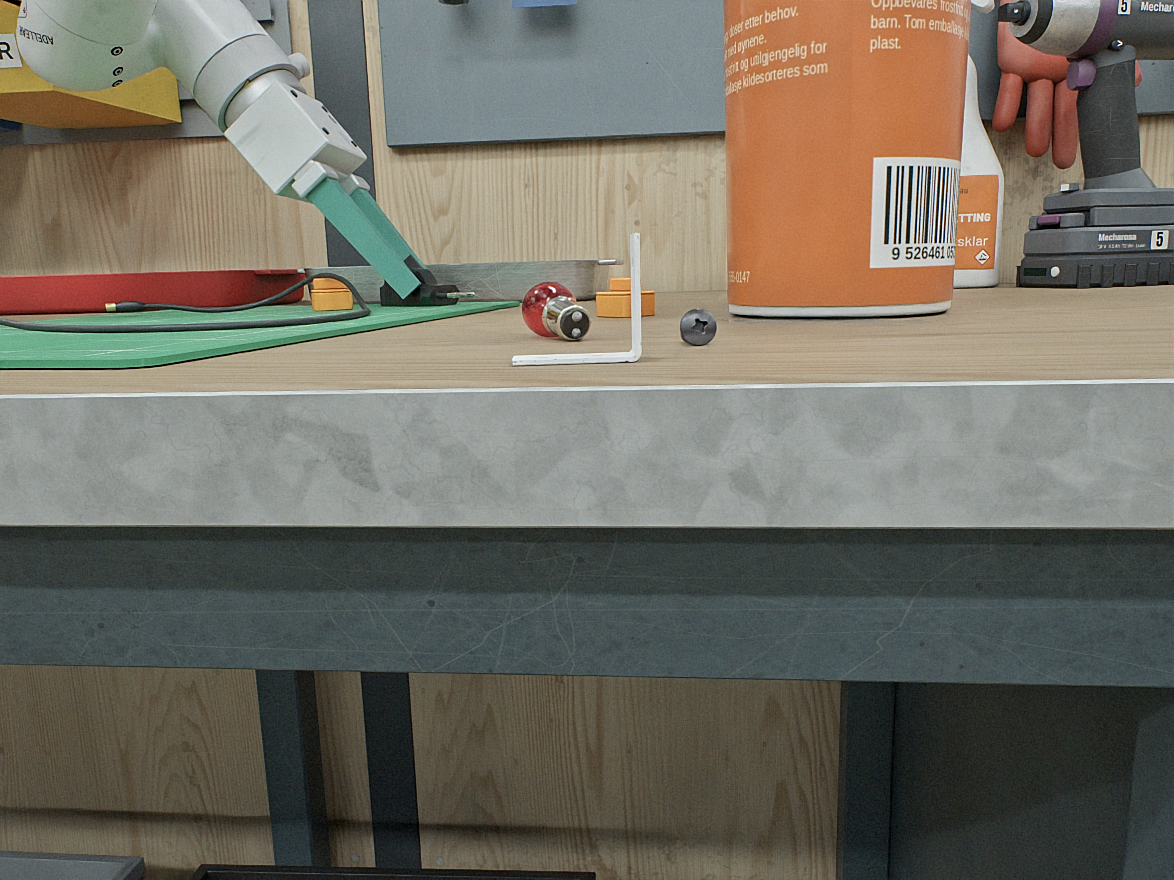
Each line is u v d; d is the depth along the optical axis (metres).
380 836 1.163
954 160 0.467
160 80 0.961
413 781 1.143
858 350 0.312
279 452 0.265
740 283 0.498
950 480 0.247
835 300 0.462
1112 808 0.482
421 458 0.261
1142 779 0.348
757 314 0.490
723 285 0.991
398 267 0.683
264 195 1.024
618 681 1.091
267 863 1.190
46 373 0.311
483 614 0.321
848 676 0.312
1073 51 0.761
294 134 0.667
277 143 0.670
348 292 0.663
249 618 0.331
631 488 0.257
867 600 0.306
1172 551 0.292
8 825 1.220
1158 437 0.239
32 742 1.192
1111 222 0.770
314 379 0.272
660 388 0.251
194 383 0.270
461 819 1.148
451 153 0.994
